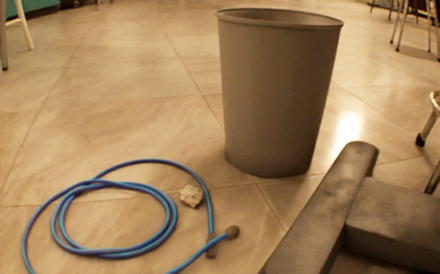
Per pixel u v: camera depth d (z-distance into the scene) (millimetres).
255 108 554
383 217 429
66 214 503
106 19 2579
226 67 566
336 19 581
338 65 1362
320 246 389
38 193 545
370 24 2866
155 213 519
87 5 4074
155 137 747
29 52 1596
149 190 560
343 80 1172
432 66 1544
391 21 3478
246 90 548
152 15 2704
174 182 596
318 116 582
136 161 645
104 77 1144
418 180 601
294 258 372
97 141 724
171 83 1083
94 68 1251
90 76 1158
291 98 534
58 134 751
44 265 400
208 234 468
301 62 505
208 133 769
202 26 2147
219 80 1118
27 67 1315
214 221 507
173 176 613
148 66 1265
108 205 531
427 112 933
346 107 936
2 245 417
